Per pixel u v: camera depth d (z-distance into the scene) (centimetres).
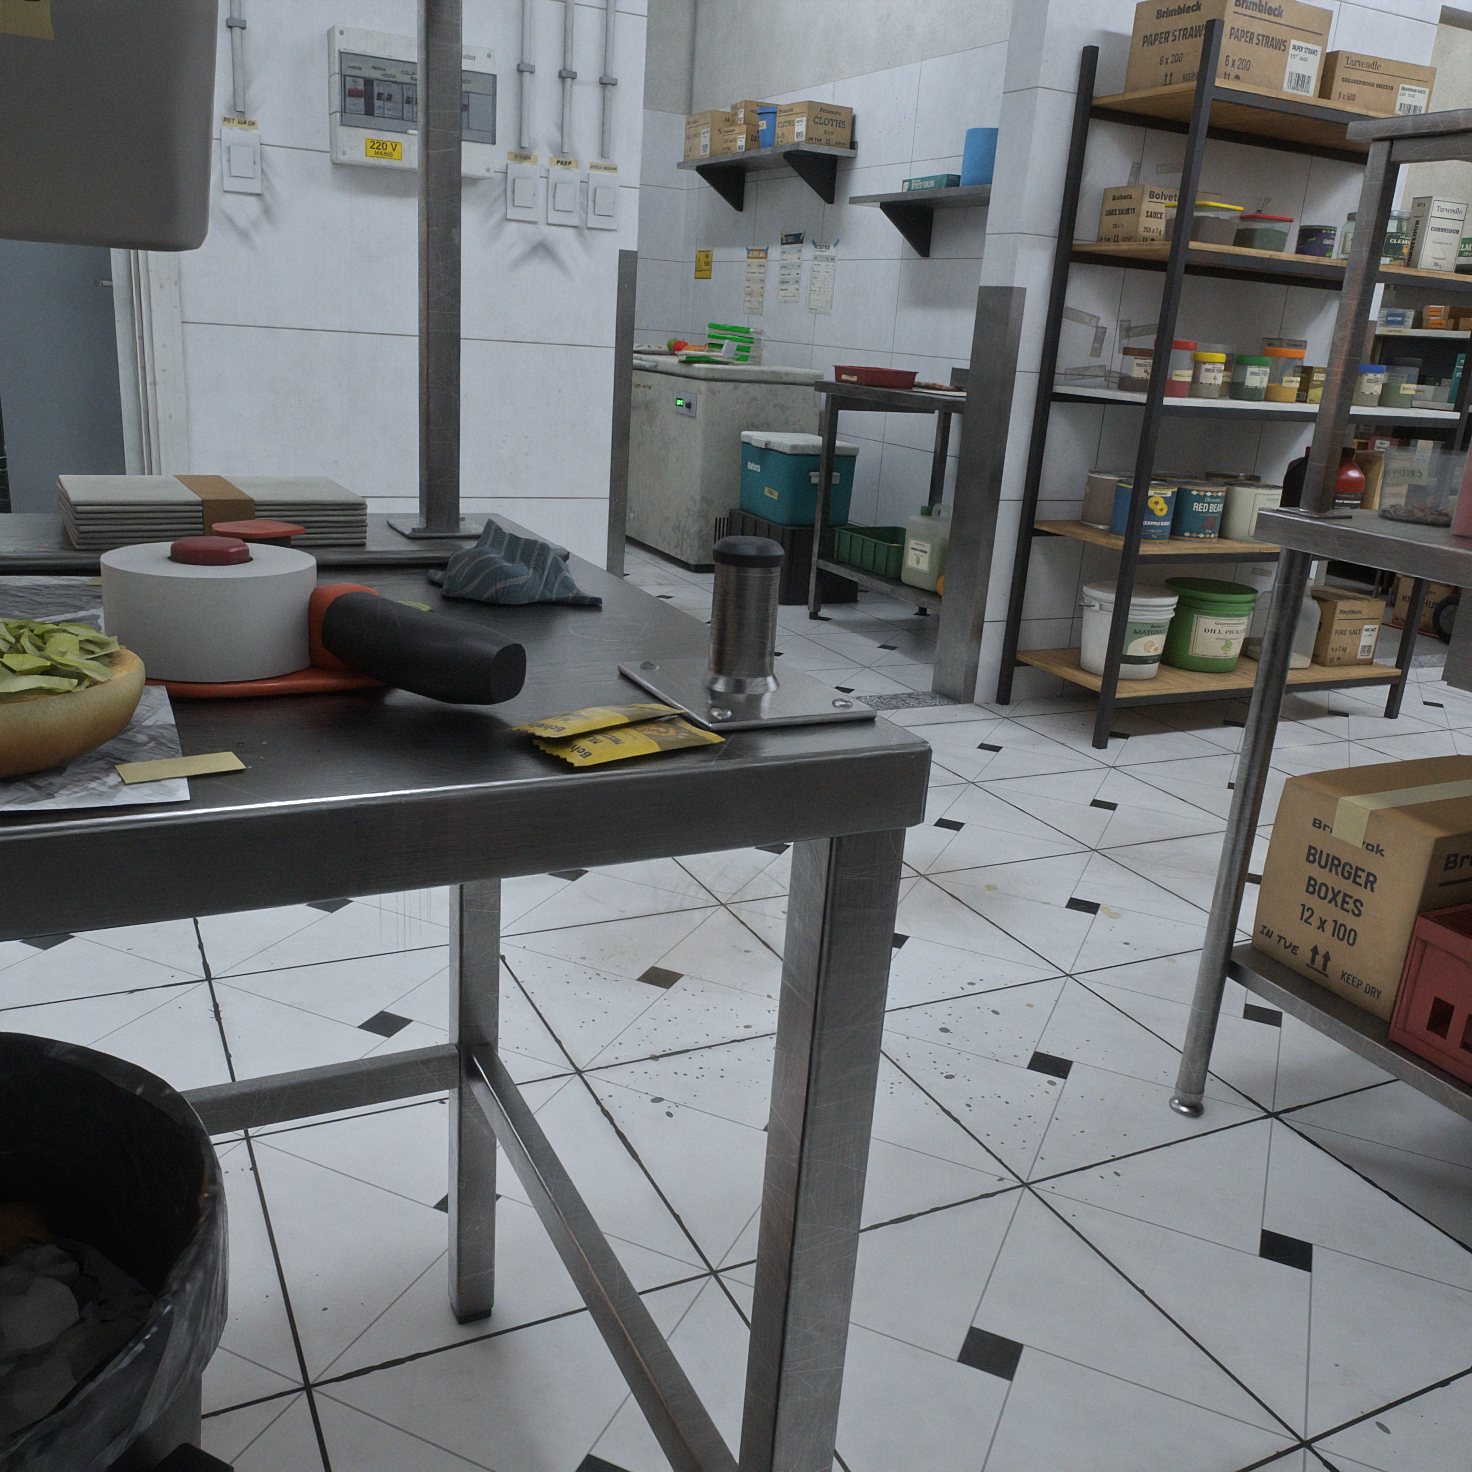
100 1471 58.7
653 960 224.6
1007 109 354.8
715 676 66.6
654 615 84.2
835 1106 67.0
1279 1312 152.3
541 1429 129.3
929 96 499.3
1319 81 335.8
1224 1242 163.6
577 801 54.5
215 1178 72.0
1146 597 362.5
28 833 45.4
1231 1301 153.5
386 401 294.8
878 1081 193.3
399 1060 127.9
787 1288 70.0
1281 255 336.1
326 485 105.2
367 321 288.0
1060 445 381.5
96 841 46.5
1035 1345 144.6
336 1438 126.6
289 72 267.2
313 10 265.8
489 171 282.6
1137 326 380.8
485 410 305.2
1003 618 391.4
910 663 438.8
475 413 304.4
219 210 269.0
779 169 603.3
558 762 55.7
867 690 402.2
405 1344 138.5
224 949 217.9
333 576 88.9
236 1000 202.7
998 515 379.3
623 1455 127.0
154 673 60.1
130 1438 60.2
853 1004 65.4
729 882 257.9
